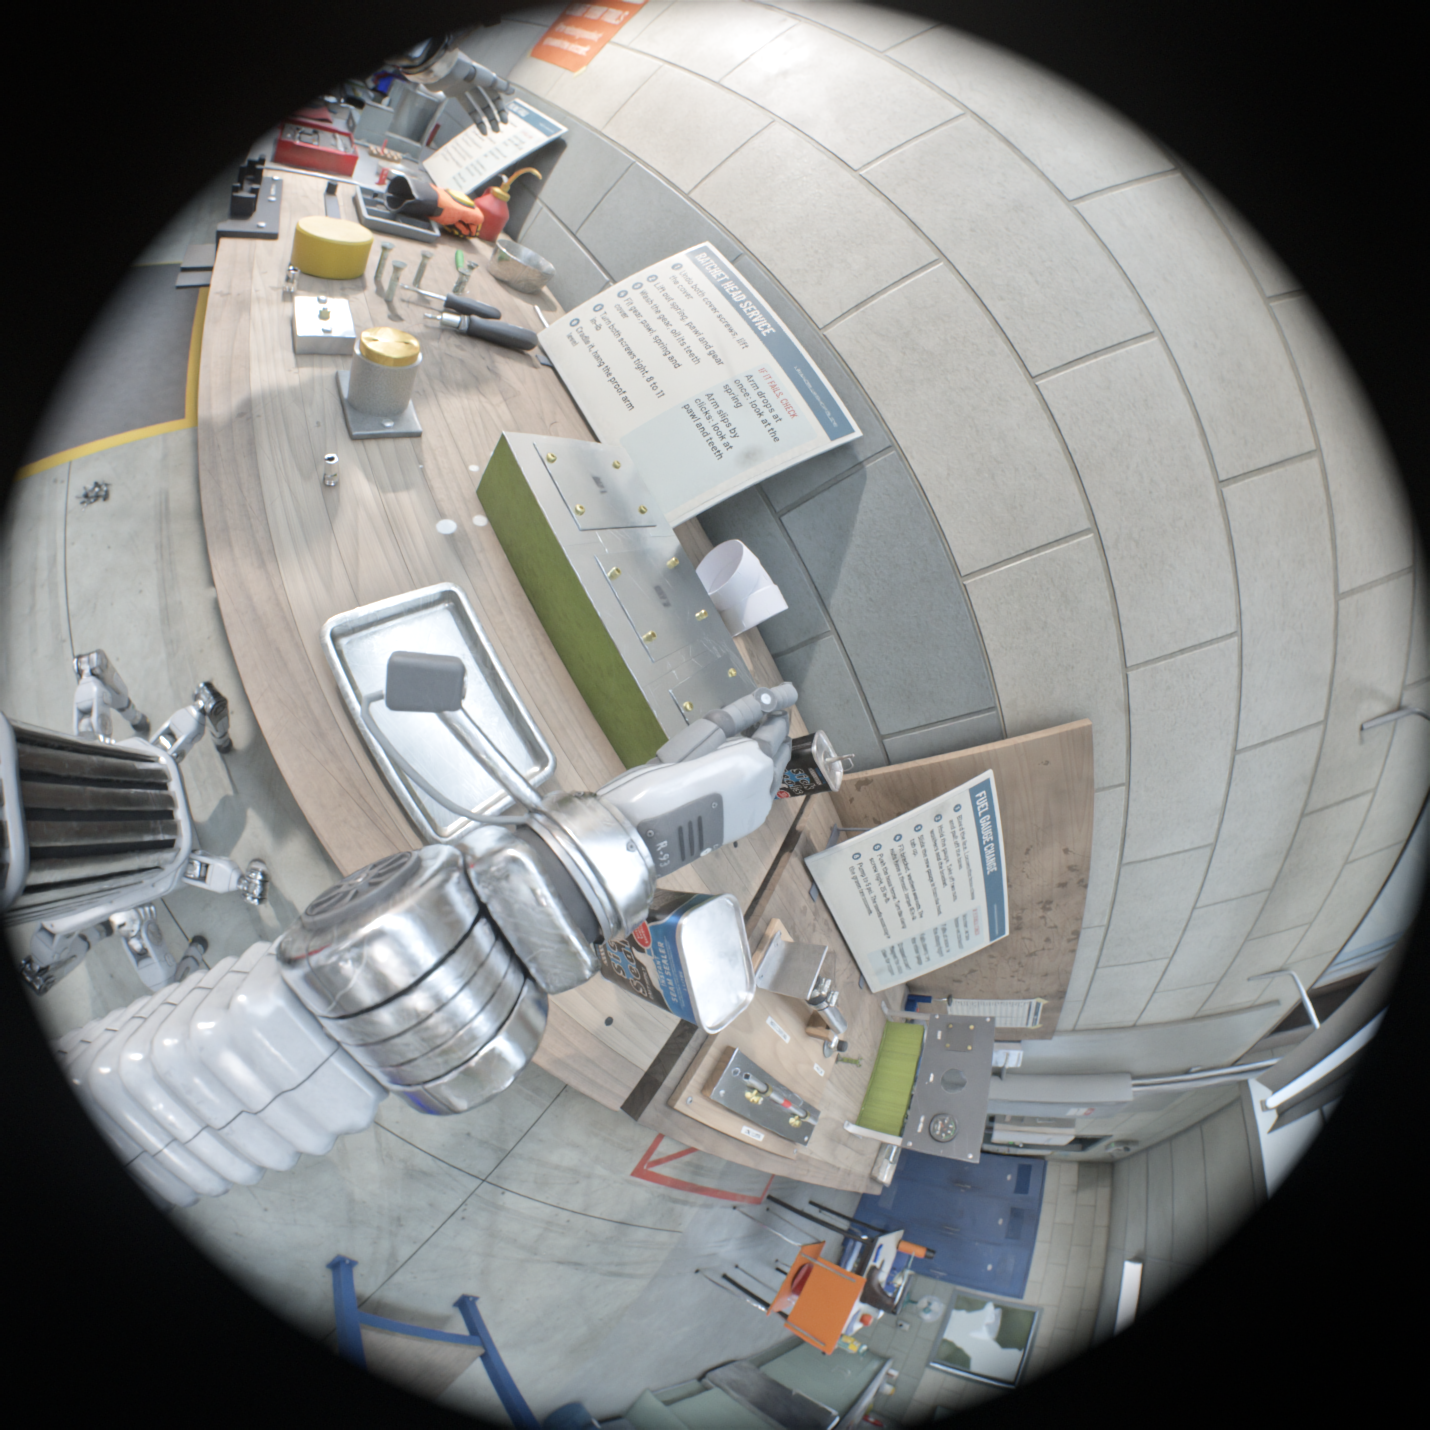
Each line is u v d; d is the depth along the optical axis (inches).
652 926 6.49
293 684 5.23
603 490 10.74
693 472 15.37
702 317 12.42
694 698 11.53
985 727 17.81
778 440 14.45
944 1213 45.12
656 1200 28.78
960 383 10.44
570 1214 20.74
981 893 18.79
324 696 5.81
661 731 10.39
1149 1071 15.38
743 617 17.35
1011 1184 42.13
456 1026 2.31
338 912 2.10
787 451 14.58
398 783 6.30
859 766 23.78
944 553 15.13
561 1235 18.05
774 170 6.47
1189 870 11.43
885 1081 19.63
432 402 8.68
